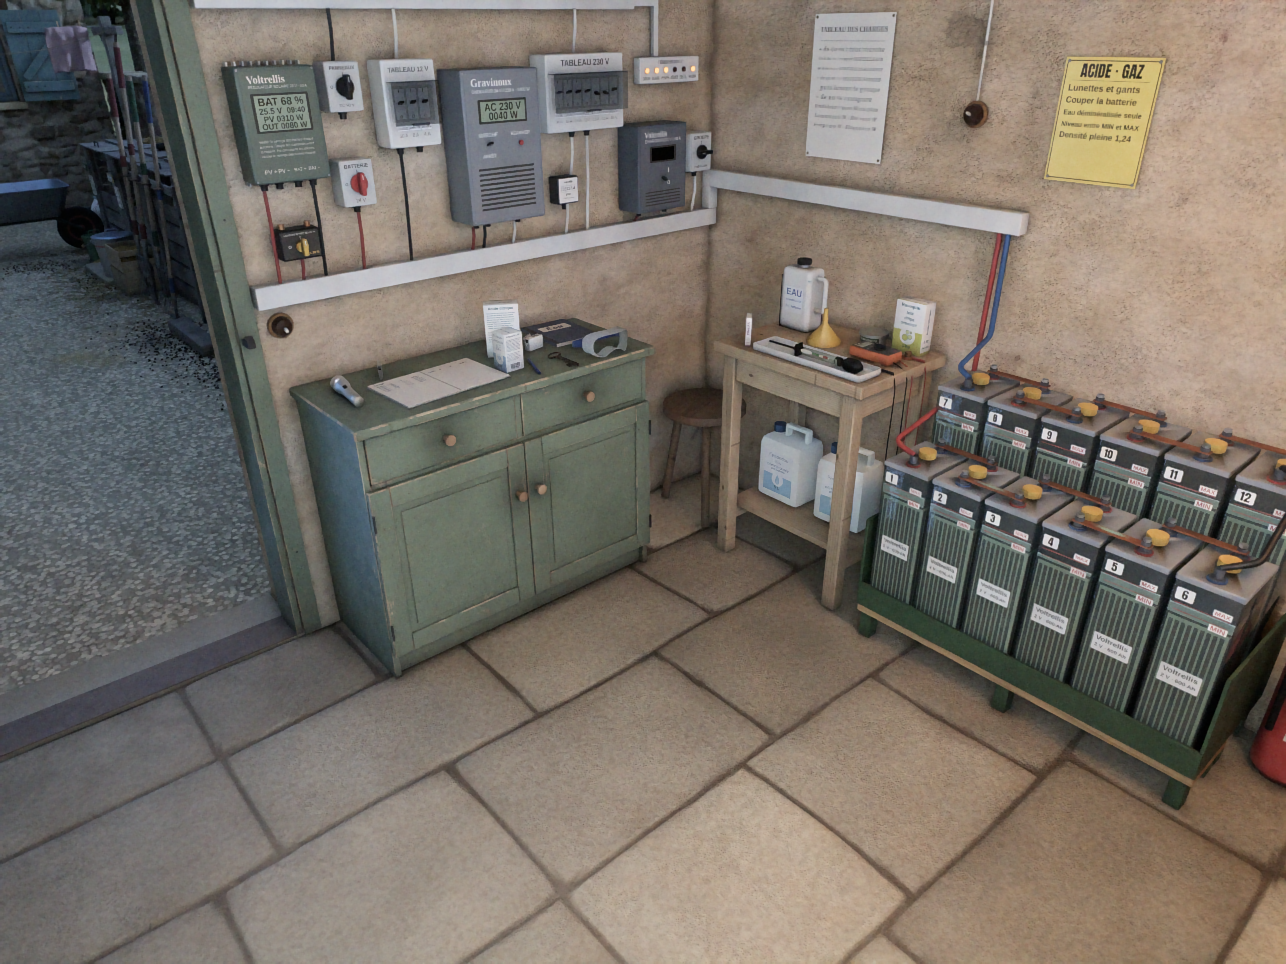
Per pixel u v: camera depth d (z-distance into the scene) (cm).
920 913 194.0
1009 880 201.2
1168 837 211.2
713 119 324.8
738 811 219.7
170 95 214.1
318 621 287.3
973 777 228.7
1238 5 198.5
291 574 276.0
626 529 307.4
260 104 216.7
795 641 280.0
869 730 244.4
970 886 199.9
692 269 345.9
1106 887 199.1
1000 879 201.4
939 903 196.2
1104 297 239.4
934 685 260.7
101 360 528.3
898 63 263.0
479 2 248.9
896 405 301.8
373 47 238.6
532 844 211.6
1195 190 216.0
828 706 253.6
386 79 235.0
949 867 205.2
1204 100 208.5
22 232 876.3
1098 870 203.1
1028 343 260.0
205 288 242.9
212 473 391.4
